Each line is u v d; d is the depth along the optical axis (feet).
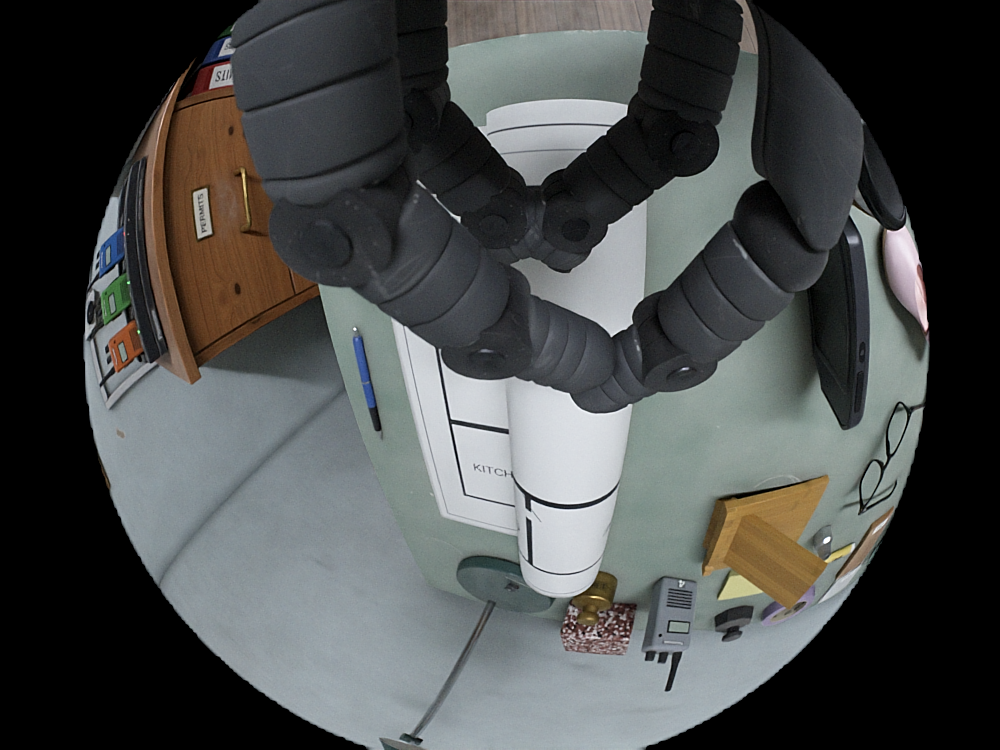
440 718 1.110
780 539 0.716
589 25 2.213
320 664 1.336
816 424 0.738
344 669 1.352
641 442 0.956
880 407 0.612
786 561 0.679
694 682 1.103
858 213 0.476
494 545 1.425
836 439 0.723
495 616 1.832
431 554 1.670
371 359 1.154
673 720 0.825
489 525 1.359
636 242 0.578
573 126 0.473
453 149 0.225
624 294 0.604
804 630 0.962
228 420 2.687
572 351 0.225
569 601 1.501
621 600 1.376
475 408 1.093
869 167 0.215
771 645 1.066
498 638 1.683
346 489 2.849
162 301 1.097
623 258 0.574
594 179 0.247
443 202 0.265
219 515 2.352
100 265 0.672
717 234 0.177
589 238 0.289
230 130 1.250
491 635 1.705
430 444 1.240
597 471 0.771
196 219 1.226
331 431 3.585
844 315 0.429
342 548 2.284
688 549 1.093
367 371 1.165
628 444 0.973
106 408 1.202
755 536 0.808
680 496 0.996
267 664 1.138
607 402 0.267
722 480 0.921
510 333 0.196
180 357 1.213
